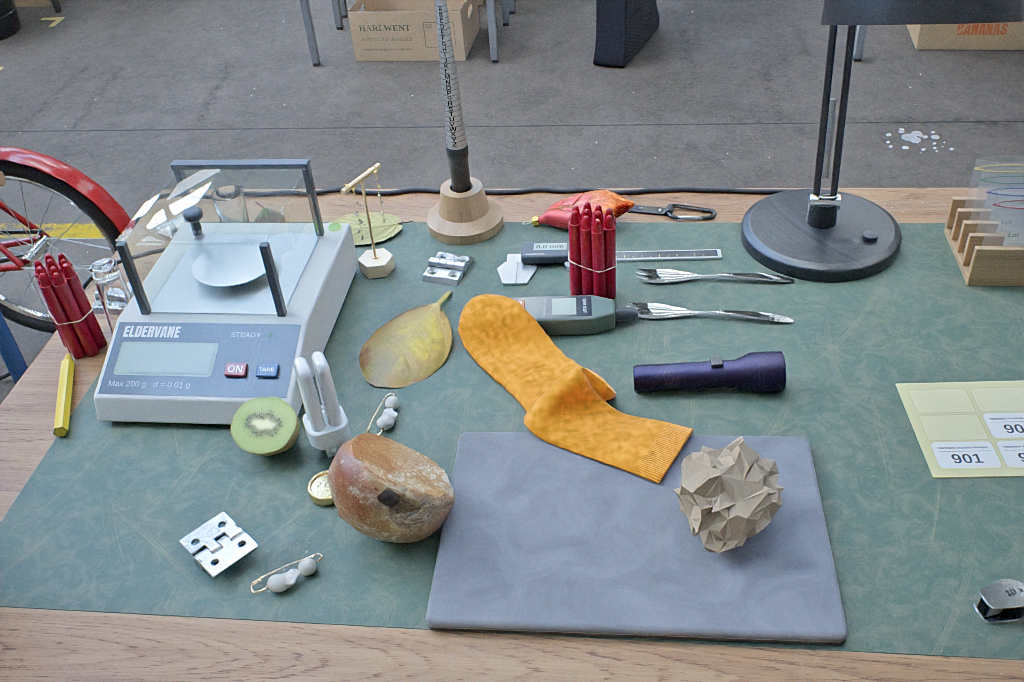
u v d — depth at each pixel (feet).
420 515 2.431
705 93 10.239
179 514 2.706
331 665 2.305
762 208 3.635
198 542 2.623
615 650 2.289
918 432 2.768
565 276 3.479
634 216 3.766
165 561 2.579
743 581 2.368
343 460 2.431
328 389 2.682
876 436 2.772
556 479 2.667
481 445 2.787
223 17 12.925
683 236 3.632
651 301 3.333
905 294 3.275
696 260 3.506
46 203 9.283
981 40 10.574
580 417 2.821
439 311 3.292
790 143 9.285
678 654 2.270
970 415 2.808
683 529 2.504
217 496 2.750
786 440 2.727
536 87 10.614
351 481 2.395
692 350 3.117
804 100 9.970
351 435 2.910
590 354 3.134
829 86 3.280
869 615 2.317
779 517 2.515
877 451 2.726
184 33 12.557
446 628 2.350
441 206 3.697
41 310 7.901
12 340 6.375
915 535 2.492
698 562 2.420
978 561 2.417
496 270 3.536
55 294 3.136
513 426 2.897
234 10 13.108
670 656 2.267
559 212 3.680
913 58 10.593
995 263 3.224
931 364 2.994
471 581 2.418
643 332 3.204
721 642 2.285
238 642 2.371
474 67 11.136
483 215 3.704
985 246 3.206
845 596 2.362
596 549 2.472
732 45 11.165
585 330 3.196
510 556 2.471
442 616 2.343
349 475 2.401
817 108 9.814
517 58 11.259
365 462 2.417
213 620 2.426
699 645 2.285
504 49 11.488
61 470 2.871
